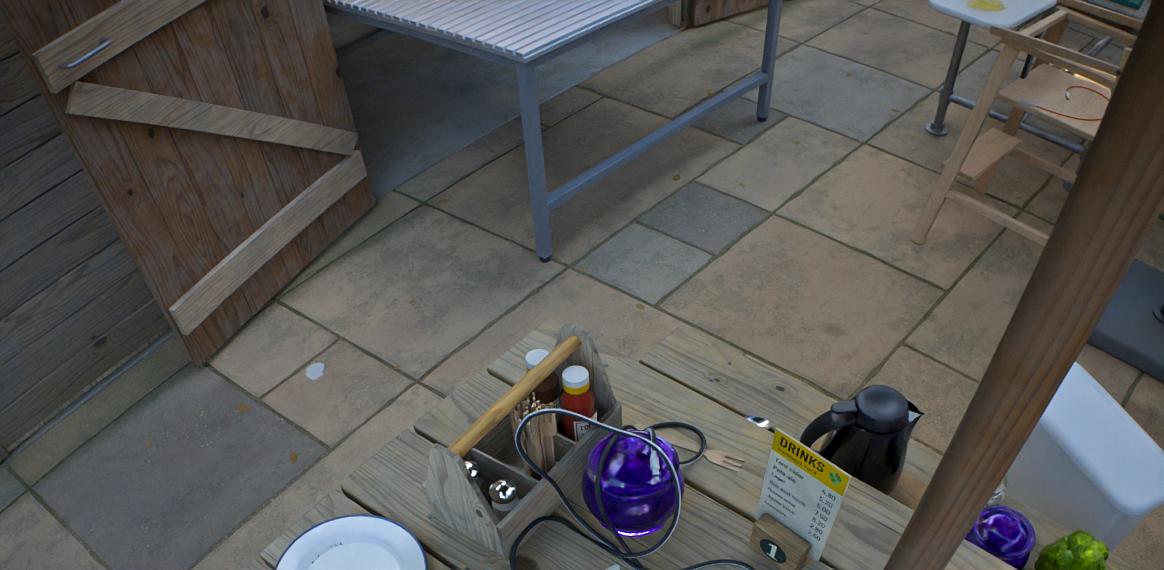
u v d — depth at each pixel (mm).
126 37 1548
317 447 2157
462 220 2634
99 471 2131
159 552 1996
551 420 1074
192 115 1822
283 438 2173
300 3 1944
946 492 516
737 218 2619
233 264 2195
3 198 1723
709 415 1250
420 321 2387
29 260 1877
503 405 1020
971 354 2314
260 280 2348
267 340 2363
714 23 3381
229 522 2040
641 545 1137
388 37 3359
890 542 1137
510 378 1291
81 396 2273
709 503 1171
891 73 3165
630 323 2369
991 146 2397
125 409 2246
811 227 2598
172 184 1897
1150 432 2174
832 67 3171
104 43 1477
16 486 2111
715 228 2592
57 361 2119
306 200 2332
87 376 2229
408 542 1122
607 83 3084
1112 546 1717
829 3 3520
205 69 1802
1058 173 2447
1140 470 1515
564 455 1172
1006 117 2700
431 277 2486
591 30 1973
